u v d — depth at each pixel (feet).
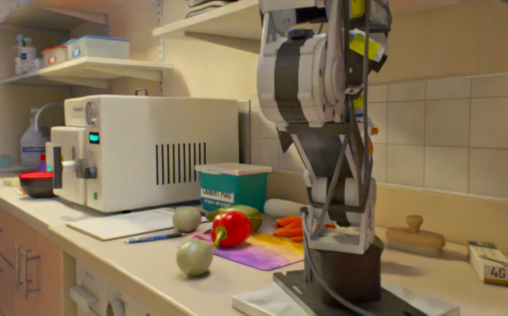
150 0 7.049
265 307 2.099
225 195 4.287
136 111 4.513
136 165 4.539
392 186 3.794
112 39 6.213
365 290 2.070
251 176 4.241
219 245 3.223
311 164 2.020
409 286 2.526
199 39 4.231
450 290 2.480
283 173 4.777
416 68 3.622
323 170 2.037
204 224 3.972
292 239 3.349
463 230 3.325
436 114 3.476
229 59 5.546
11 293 5.840
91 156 4.559
